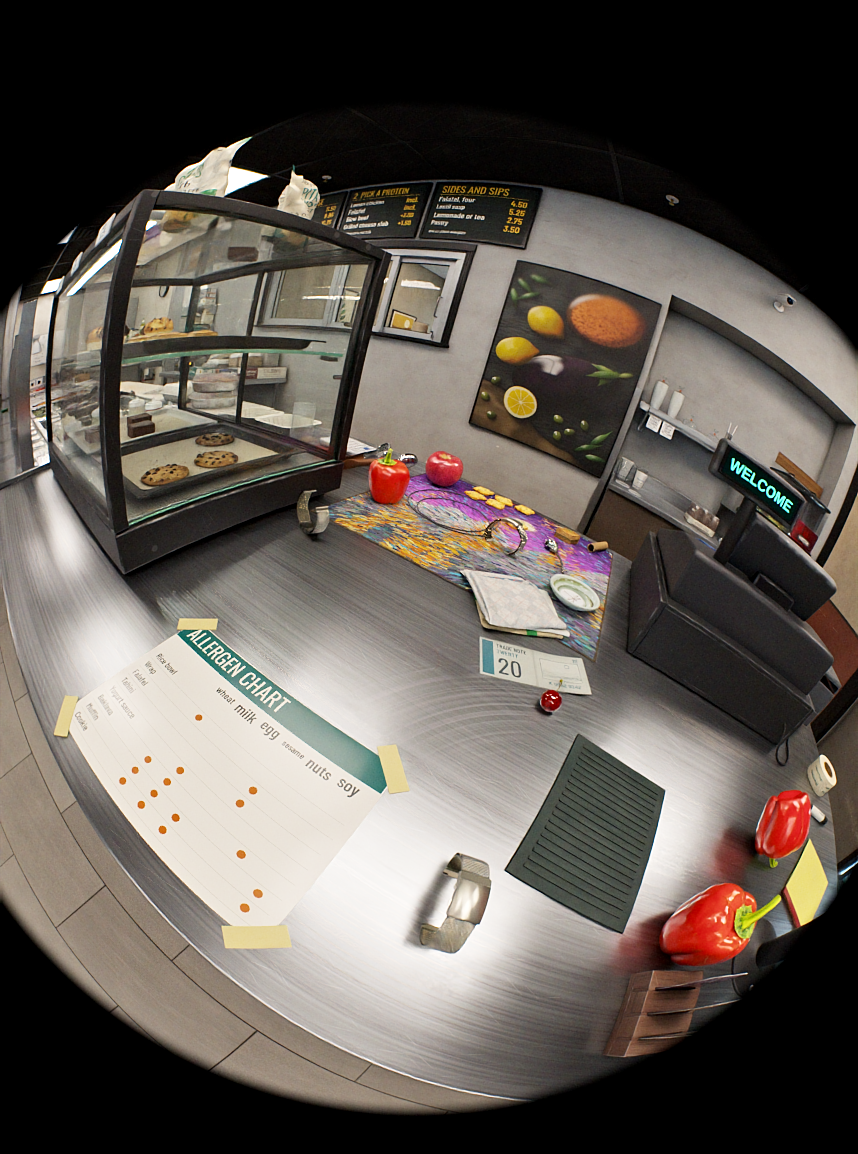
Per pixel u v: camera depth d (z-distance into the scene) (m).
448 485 0.901
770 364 1.172
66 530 0.439
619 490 1.772
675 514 1.788
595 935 0.202
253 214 0.227
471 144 0.801
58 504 0.491
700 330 1.389
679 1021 0.091
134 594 0.385
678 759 0.379
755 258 0.674
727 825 0.297
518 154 0.811
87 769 0.211
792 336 0.854
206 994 0.465
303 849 0.234
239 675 0.345
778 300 0.749
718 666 0.457
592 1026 0.125
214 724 0.295
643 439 1.981
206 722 0.294
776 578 0.412
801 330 0.781
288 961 0.159
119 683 0.288
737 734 0.436
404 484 0.720
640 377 1.593
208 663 0.345
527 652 0.481
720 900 0.160
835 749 1.380
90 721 0.245
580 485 2.096
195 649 0.353
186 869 0.189
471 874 0.196
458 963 0.181
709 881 0.237
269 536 0.558
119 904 0.571
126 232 0.133
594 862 0.260
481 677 0.428
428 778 0.312
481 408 2.161
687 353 1.529
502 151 0.817
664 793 0.331
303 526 0.593
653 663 0.520
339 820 0.261
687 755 0.387
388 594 0.511
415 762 0.322
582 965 0.179
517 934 0.205
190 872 0.188
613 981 0.161
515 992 0.161
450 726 0.364
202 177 0.167
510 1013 0.145
